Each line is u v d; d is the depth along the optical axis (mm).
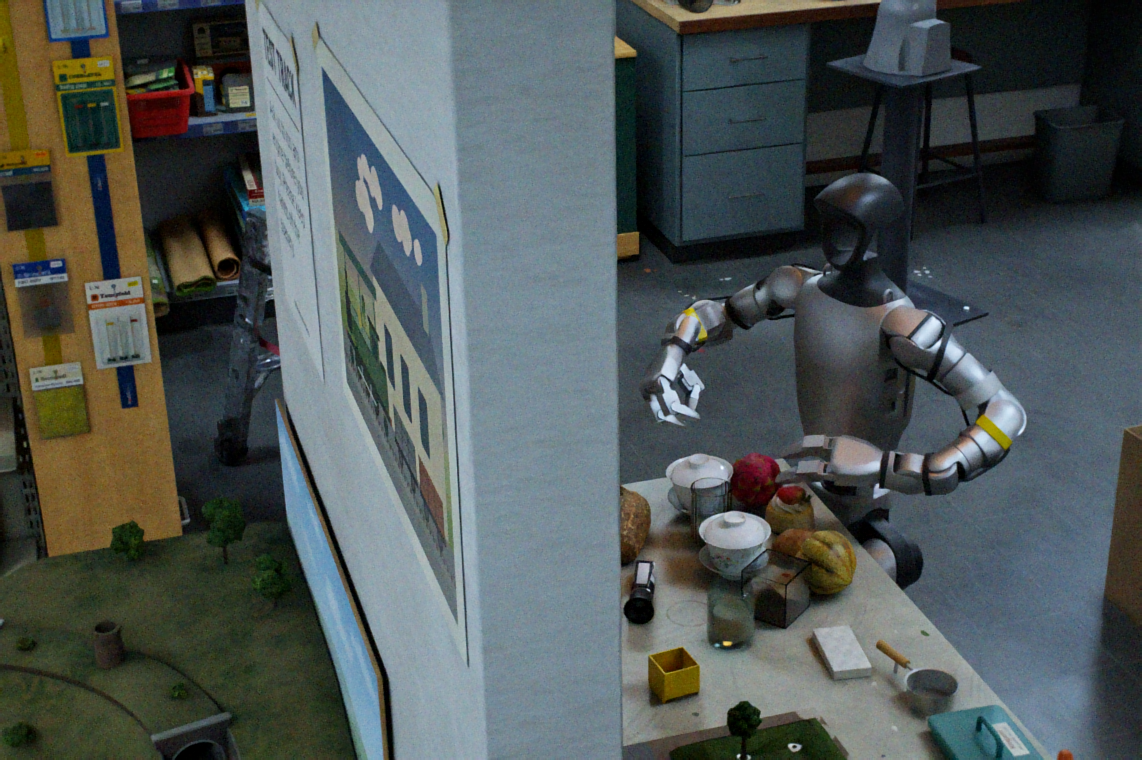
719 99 5936
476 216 1278
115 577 2540
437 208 1325
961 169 7055
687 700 2496
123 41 5902
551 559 1413
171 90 5544
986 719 2351
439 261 1350
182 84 5768
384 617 1920
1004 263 6140
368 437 1834
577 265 1317
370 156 1580
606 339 1349
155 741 2209
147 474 3808
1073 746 3694
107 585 2530
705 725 2443
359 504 1984
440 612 1576
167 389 5356
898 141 5501
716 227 6123
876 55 5381
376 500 1854
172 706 2271
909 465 2808
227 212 6237
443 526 1493
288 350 2454
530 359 1337
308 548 2432
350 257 1778
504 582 1409
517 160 1270
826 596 2733
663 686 2478
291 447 2458
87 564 2570
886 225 5627
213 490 4775
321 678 2307
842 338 2939
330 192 1847
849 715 2457
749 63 5916
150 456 3794
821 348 2977
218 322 5797
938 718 2402
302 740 2240
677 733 2427
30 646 2393
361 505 1969
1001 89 6952
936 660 2572
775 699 2494
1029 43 6907
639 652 2606
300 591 2495
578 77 1259
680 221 6094
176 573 2542
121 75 3461
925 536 4480
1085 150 6593
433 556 1561
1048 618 4131
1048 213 6580
